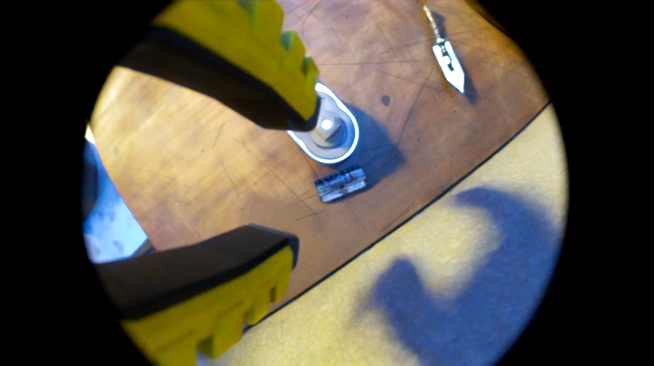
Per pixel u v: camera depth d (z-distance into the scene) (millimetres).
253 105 54
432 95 150
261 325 157
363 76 148
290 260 69
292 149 150
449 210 136
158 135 146
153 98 143
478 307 66
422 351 66
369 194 155
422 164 154
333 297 133
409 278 104
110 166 146
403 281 105
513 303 58
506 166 132
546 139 120
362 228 156
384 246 150
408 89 149
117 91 141
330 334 103
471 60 149
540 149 118
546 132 127
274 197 152
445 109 151
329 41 145
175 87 143
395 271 117
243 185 151
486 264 80
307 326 121
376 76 148
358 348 84
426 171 155
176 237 152
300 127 65
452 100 151
